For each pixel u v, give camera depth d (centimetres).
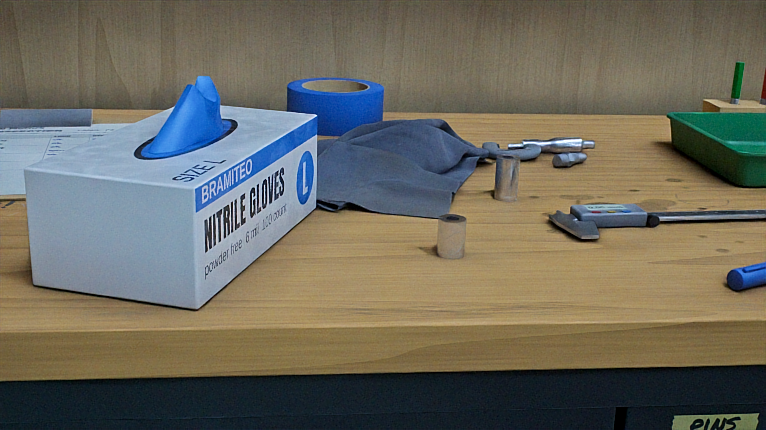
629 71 131.9
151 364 63.0
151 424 69.1
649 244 81.2
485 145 107.9
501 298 69.0
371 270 73.2
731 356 67.9
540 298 69.2
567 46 129.9
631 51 131.1
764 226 86.9
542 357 66.2
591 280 72.9
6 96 123.5
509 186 90.8
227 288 68.9
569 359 66.4
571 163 103.8
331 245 78.1
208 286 66.0
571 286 71.6
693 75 133.1
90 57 123.2
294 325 63.5
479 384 70.2
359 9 125.2
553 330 65.6
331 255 76.0
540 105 131.9
